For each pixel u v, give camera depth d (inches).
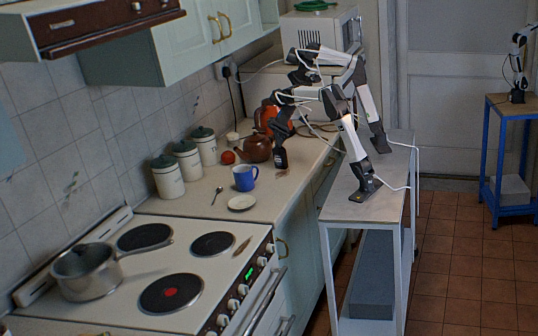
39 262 59.98
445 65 142.59
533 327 100.62
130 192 75.09
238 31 81.70
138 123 75.91
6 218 55.39
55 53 40.37
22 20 38.22
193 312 56.26
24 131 56.93
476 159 155.66
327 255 78.22
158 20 52.84
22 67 56.19
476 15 135.19
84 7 43.94
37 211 59.27
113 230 70.07
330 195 81.14
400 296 81.30
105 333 48.34
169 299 57.76
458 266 118.26
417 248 121.09
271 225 72.54
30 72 57.22
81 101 64.80
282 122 83.18
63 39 41.95
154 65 62.49
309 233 93.08
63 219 63.11
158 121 80.61
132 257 65.47
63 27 41.88
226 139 99.18
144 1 51.60
